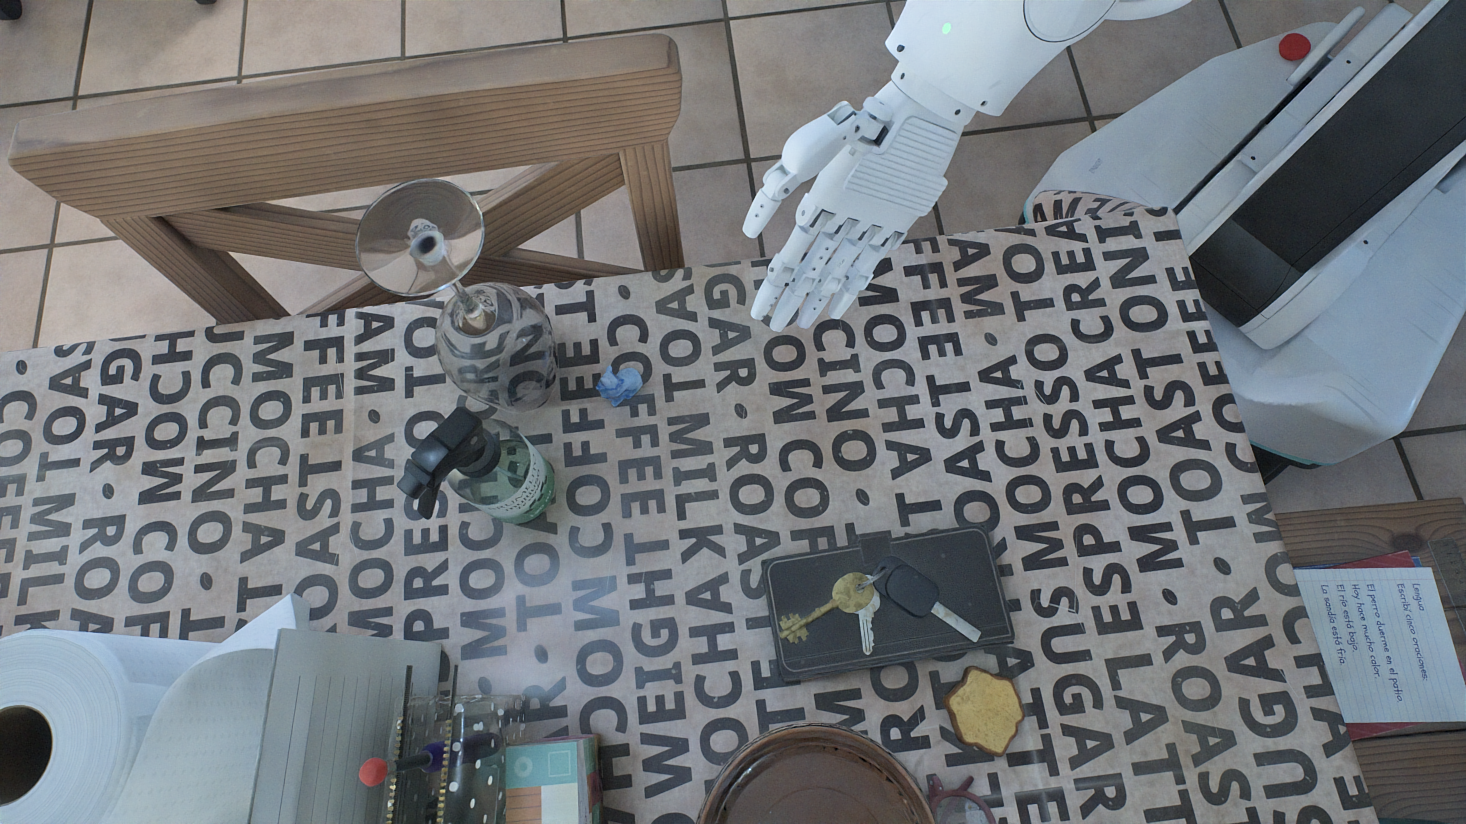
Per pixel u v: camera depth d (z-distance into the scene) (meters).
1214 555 0.612
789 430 0.652
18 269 1.603
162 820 0.442
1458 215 1.137
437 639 0.608
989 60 0.448
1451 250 1.120
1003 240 0.698
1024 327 0.675
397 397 0.670
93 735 0.404
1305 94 1.129
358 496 0.645
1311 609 0.893
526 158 0.652
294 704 0.441
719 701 0.589
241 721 0.487
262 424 0.666
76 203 0.629
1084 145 1.190
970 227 1.575
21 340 1.553
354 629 0.612
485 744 0.530
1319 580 0.902
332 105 0.579
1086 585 0.608
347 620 0.615
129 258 1.604
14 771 0.429
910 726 0.581
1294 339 1.097
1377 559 0.908
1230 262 1.062
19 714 0.424
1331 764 0.564
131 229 0.662
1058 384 0.658
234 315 0.788
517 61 0.591
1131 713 0.580
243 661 0.507
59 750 0.403
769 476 0.641
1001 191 1.599
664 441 0.652
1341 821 0.553
